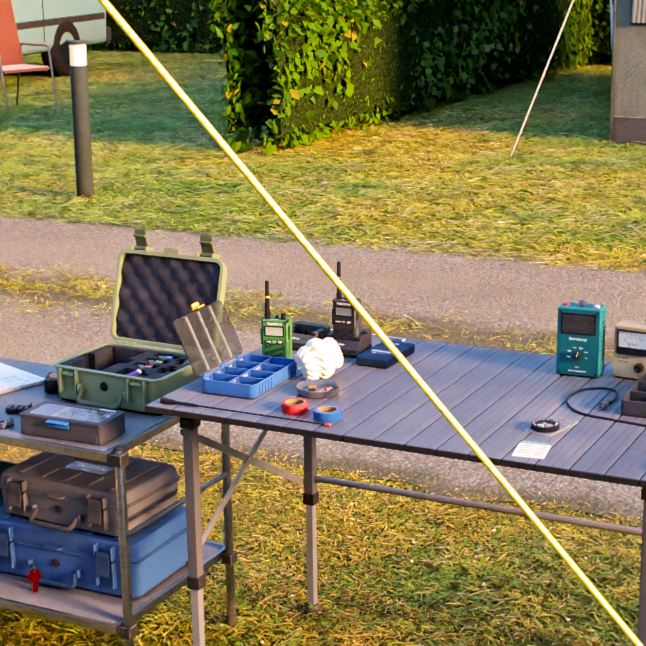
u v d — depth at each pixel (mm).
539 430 2891
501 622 3708
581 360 3235
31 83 16711
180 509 3570
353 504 4491
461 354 3438
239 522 4367
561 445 2826
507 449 2809
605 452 2786
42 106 14729
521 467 2742
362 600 3846
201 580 3235
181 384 3468
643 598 2768
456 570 4018
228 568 3677
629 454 2773
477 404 3075
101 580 3421
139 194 9744
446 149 11400
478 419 2982
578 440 2852
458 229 8426
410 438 2878
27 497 3487
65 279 7365
